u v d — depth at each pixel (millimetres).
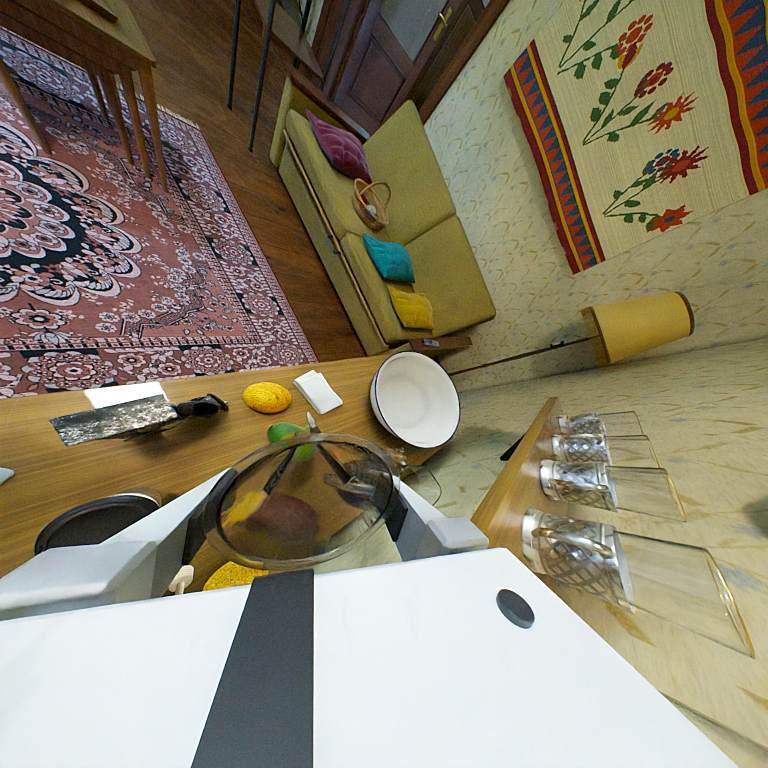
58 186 818
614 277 1232
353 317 1552
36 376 693
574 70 1050
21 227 740
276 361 1216
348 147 1207
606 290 1272
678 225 1033
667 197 1023
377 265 1268
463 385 2163
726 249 981
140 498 196
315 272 1553
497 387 1826
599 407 699
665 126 957
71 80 911
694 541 229
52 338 730
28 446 216
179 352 943
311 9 1706
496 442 645
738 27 794
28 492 210
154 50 1165
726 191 928
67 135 865
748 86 822
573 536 150
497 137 1315
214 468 306
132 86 747
